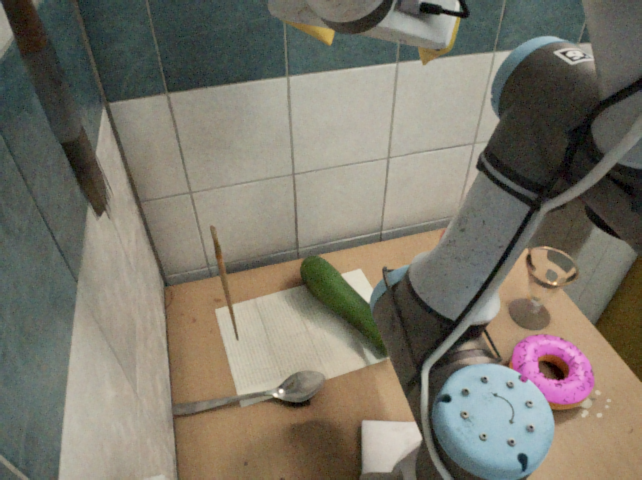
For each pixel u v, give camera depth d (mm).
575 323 661
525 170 318
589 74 279
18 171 257
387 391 589
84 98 443
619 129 212
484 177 352
